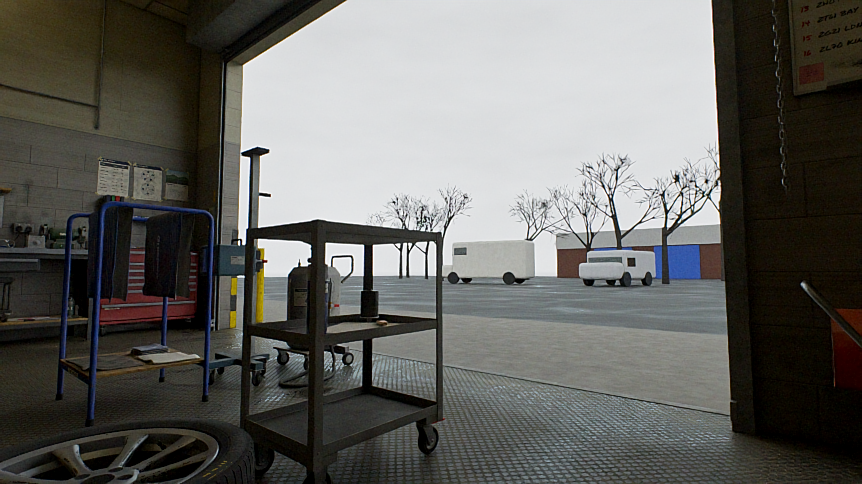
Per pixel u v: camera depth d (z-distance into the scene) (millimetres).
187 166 5737
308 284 1368
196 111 5860
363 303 1839
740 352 1875
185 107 5757
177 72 5703
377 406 1705
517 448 1698
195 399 2359
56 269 4690
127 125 5251
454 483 1419
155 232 2559
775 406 1841
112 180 5107
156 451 1221
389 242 1761
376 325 1720
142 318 4963
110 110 5129
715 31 2000
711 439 1785
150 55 5474
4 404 2277
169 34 5652
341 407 1694
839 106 1763
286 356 3247
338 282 3243
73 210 4822
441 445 1729
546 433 1855
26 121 4564
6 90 4463
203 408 2204
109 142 5103
